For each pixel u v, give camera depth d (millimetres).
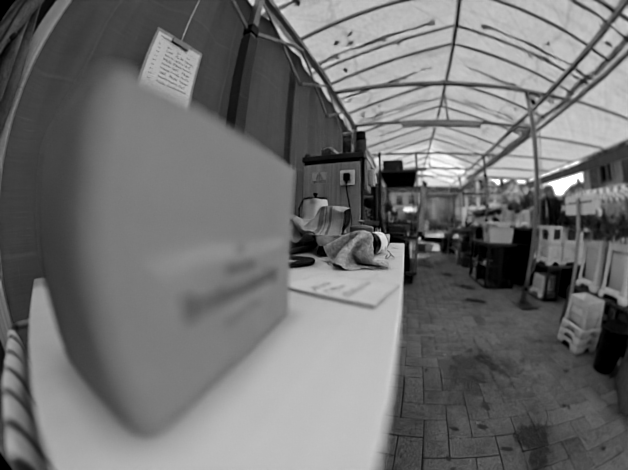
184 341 84
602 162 1897
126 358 52
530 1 578
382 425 82
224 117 881
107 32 270
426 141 4655
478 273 2919
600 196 4011
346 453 66
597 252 917
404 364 1193
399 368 1156
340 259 454
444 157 5305
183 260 86
